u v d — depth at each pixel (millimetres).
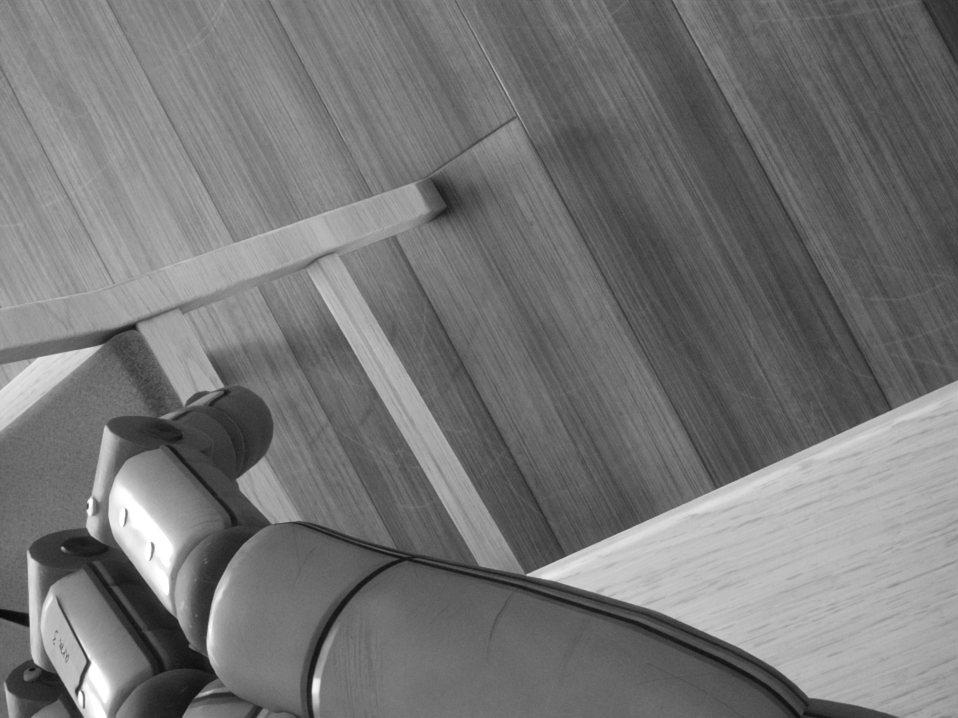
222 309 1862
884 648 692
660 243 1544
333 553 178
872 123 1404
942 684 682
